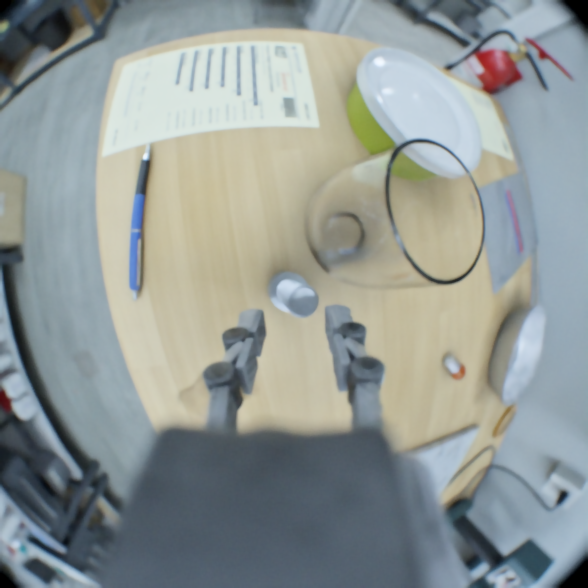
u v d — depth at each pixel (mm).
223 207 183
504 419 313
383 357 228
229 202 183
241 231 188
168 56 143
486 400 292
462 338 250
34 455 634
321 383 218
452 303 238
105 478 903
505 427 337
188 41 143
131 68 136
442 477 283
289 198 191
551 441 206
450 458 274
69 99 624
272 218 191
